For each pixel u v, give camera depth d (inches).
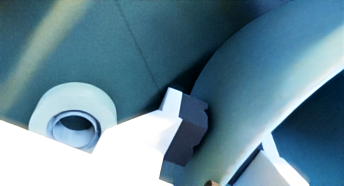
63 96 5.98
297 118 8.40
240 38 4.09
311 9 3.11
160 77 7.16
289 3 4.06
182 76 7.29
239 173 3.13
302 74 2.33
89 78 6.71
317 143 8.01
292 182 2.56
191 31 6.73
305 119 8.28
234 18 6.83
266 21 3.81
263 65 2.86
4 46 5.89
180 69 7.18
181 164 3.18
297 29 2.89
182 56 7.01
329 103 7.84
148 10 6.24
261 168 2.85
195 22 6.64
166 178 9.05
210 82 3.86
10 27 5.73
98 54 6.47
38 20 5.80
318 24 2.69
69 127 7.25
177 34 6.68
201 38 6.88
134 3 6.09
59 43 6.13
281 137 8.44
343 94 7.52
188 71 7.26
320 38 2.49
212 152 2.85
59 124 6.98
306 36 2.66
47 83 6.52
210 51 7.12
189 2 6.37
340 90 7.54
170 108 2.90
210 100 3.48
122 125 2.31
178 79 7.31
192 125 2.86
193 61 7.15
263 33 3.46
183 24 6.59
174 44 6.79
